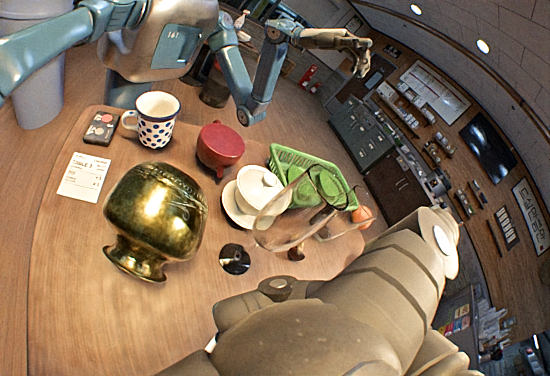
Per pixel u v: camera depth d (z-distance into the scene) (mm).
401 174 2618
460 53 1477
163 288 206
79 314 106
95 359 84
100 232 187
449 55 1811
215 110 1799
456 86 2285
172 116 271
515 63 557
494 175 1741
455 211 2350
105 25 232
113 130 266
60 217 148
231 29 674
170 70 583
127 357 117
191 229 178
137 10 297
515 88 778
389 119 3499
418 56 2857
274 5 3023
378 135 3040
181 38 490
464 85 2074
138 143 304
